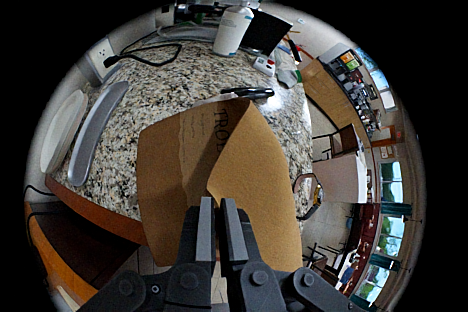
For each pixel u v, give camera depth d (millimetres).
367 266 1189
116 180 123
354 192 499
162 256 141
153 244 138
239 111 94
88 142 94
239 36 76
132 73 98
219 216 64
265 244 87
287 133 191
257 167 80
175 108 139
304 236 1419
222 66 151
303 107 209
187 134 111
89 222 165
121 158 123
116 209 125
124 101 110
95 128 95
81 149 88
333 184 702
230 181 83
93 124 91
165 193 129
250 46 145
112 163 119
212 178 81
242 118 65
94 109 81
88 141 93
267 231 87
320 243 1577
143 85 115
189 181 122
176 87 135
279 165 81
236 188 84
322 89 991
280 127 187
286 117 191
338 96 878
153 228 138
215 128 105
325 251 1675
